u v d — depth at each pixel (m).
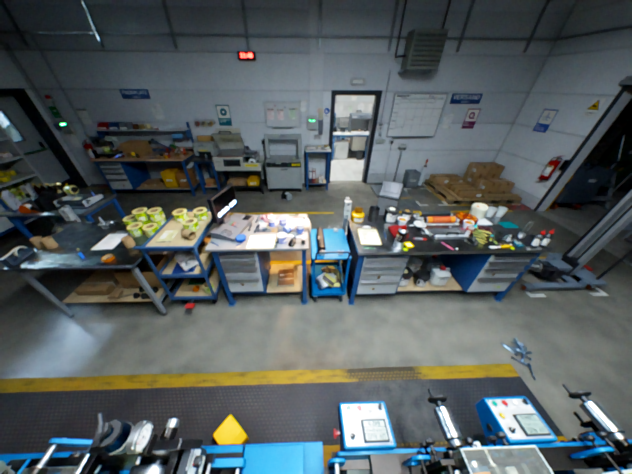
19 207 2.656
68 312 2.396
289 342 2.219
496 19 3.945
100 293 2.406
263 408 1.764
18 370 1.988
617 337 2.285
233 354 2.117
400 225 2.387
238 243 2.077
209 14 3.796
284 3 3.743
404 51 4.033
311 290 2.546
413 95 4.608
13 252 1.961
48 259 2.016
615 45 3.363
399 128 4.992
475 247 2.127
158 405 1.776
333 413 1.739
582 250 2.789
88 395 1.829
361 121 7.275
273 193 5.211
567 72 3.977
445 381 1.933
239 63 4.212
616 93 3.358
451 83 4.511
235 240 2.116
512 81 4.523
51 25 3.819
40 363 2.039
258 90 4.487
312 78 4.390
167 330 2.318
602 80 3.514
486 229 2.128
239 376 1.955
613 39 3.384
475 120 4.950
